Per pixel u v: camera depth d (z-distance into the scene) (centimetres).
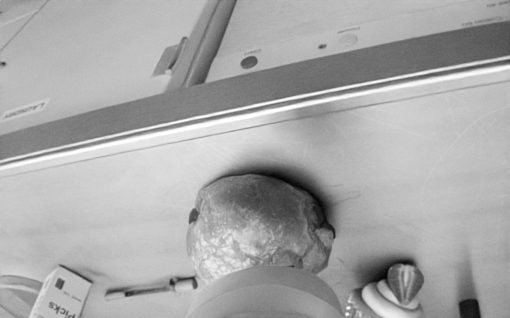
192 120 31.5
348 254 39.0
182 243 41.1
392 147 30.9
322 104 28.4
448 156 30.7
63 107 46.2
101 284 48.1
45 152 35.6
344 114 29.7
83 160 34.7
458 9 40.3
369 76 28.3
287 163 33.1
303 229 31.8
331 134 30.9
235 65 46.1
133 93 42.8
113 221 40.5
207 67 49.8
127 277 46.3
